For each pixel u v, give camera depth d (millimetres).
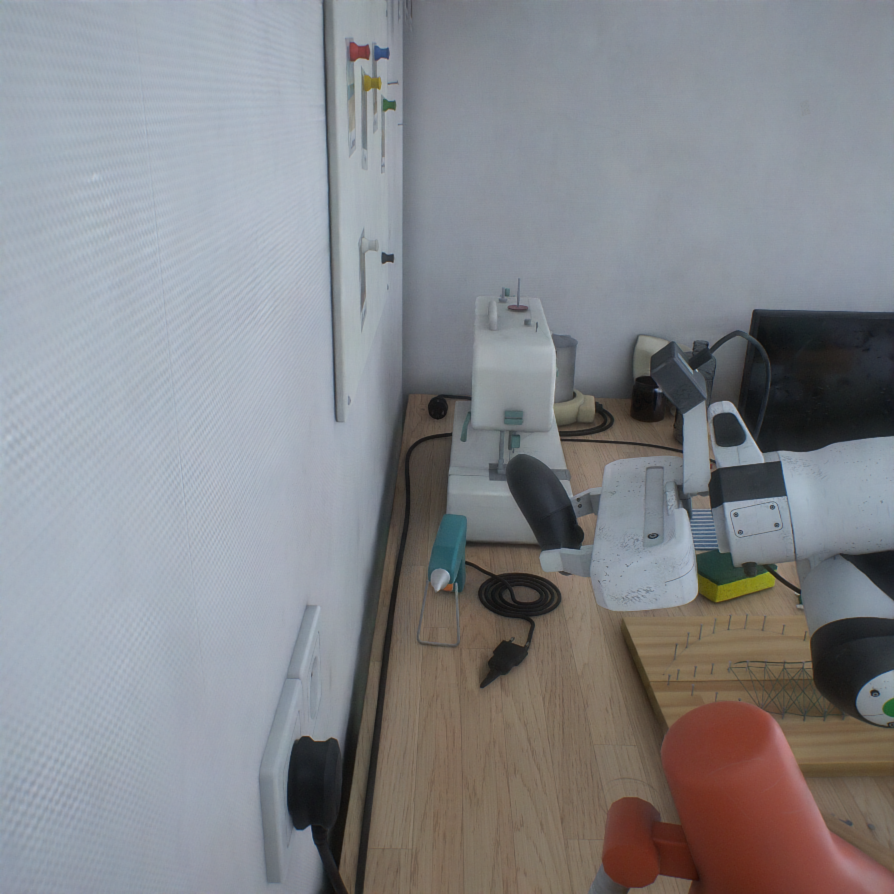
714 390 1807
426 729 834
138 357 253
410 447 1494
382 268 1056
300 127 516
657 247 1696
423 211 1671
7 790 181
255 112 397
